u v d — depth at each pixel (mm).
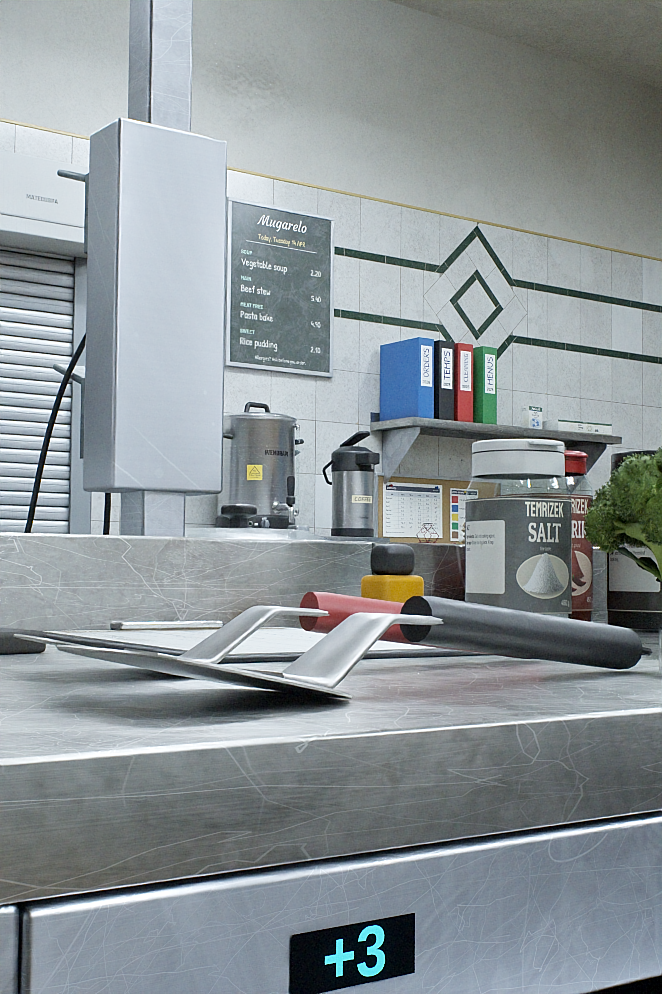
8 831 369
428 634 612
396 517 5137
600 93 5935
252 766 416
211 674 533
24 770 372
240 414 4455
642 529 1060
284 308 4875
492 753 474
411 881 450
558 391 5699
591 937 498
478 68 5514
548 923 486
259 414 4445
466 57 5477
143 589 1084
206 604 1117
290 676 540
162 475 1148
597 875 502
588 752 501
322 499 4961
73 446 4324
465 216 5440
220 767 409
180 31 1185
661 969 520
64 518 4318
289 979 420
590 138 5887
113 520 4461
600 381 5852
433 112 5362
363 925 437
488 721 475
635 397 5979
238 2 4841
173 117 1177
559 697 567
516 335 5570
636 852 514
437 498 5261
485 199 5508
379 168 5190
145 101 1169
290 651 785
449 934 459
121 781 389
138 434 1136
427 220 5311
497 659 810
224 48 4798
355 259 5094
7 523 4203
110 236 1141
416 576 1089
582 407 5780
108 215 1146
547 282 5687
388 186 5212
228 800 410
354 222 5098
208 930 404
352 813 437
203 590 1116
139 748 395
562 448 1141
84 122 4465
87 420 1164
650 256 6073
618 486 1065
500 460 1123
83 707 508
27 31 4359
